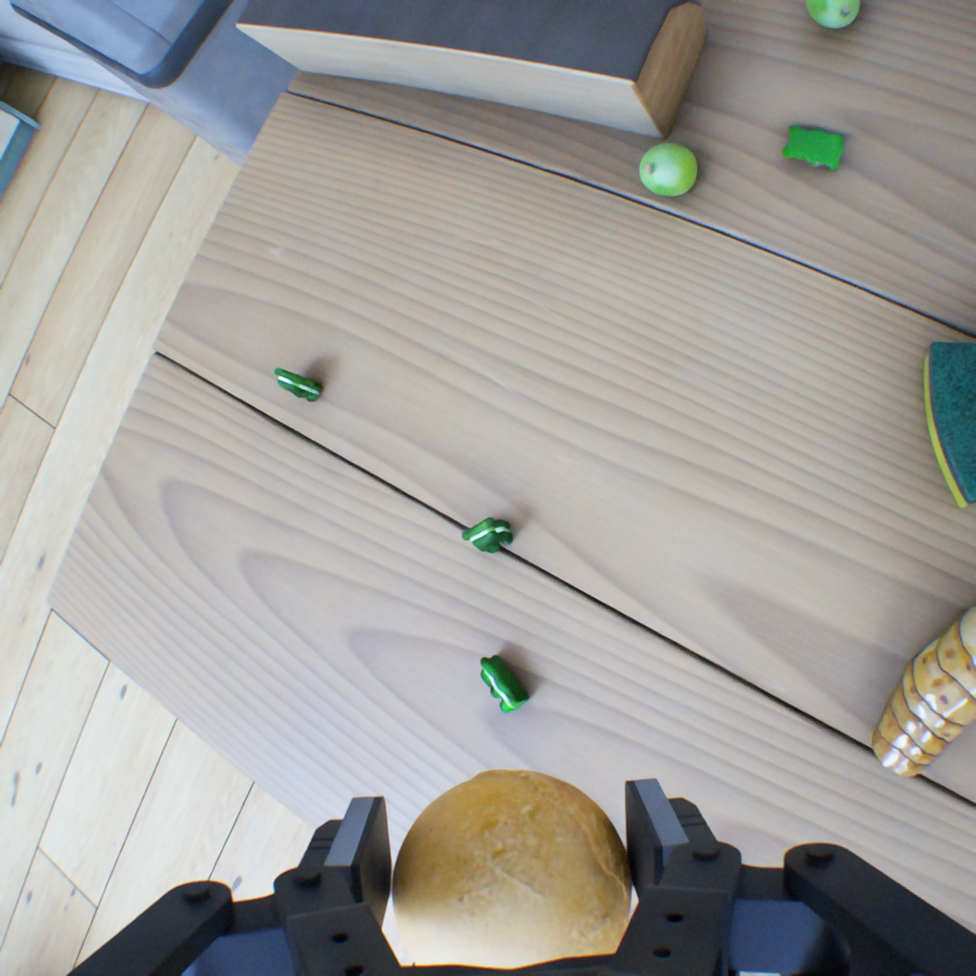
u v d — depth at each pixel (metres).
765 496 0.386
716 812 0.373
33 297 1.717
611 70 0.367
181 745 1.415
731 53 0.420
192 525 0.499
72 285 1.674
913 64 0.384
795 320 0.391
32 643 1.579
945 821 0.336
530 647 0.416
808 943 0.126
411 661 0.437
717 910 0.110
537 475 0.427
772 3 0.415
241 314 0.508
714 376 0.402
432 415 0.452
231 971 0.128
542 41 0.383
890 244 0.379
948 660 0.318
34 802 1.530
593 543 0.412
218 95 0.874
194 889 0.131
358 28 0.425
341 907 0.119
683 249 0.416
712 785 0.376
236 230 0.520
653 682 0.392
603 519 0.412
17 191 1.800
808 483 0.380
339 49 0.450
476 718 0.420
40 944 1.486
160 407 0.522
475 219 0.460
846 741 0.358
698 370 0.405
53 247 1.716
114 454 0.531
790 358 0.390
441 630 0.434
